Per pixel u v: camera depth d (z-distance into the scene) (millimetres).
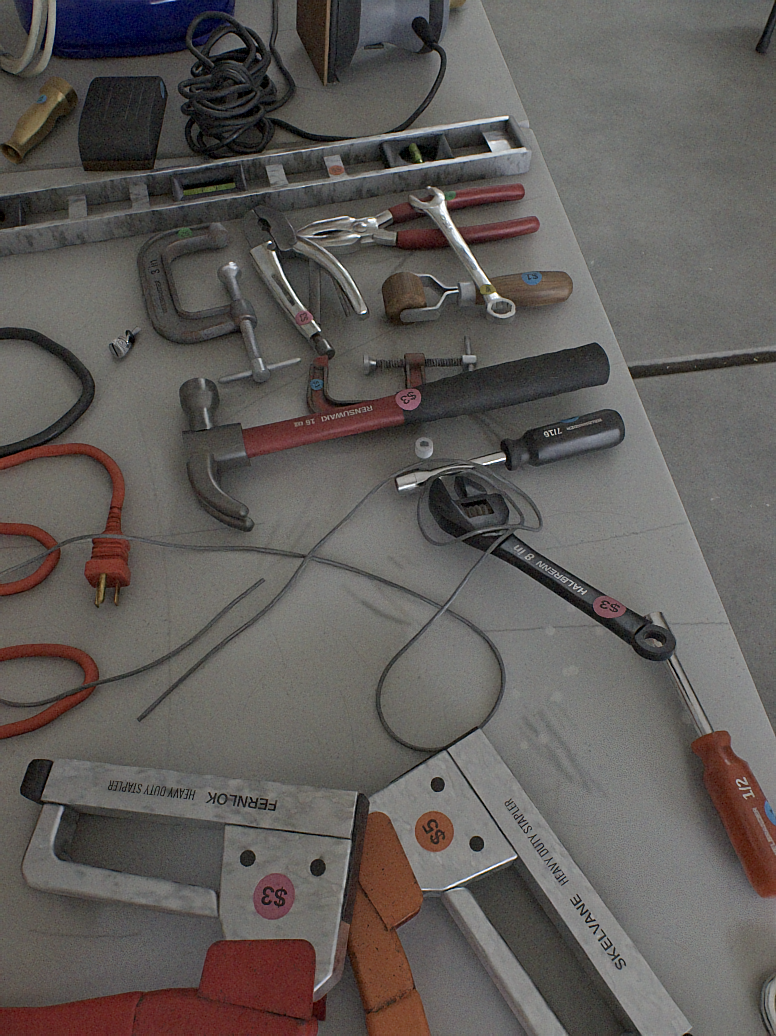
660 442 1556
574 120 2083
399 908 435
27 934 454
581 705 523
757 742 511
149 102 801
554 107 2112
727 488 1502
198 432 602
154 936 454
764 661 1328
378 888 440
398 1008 411
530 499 600
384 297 681
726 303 1748
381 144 791
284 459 622
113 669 534
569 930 433
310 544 583
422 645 544
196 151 804
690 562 577
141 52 897
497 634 548
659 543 585
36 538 578
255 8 956
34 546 581
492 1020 434
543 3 2376
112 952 449
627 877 470
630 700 525
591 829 484
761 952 451
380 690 525
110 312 701
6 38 921
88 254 738
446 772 474
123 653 540
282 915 411
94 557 554
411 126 839
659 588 567
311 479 612
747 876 457
